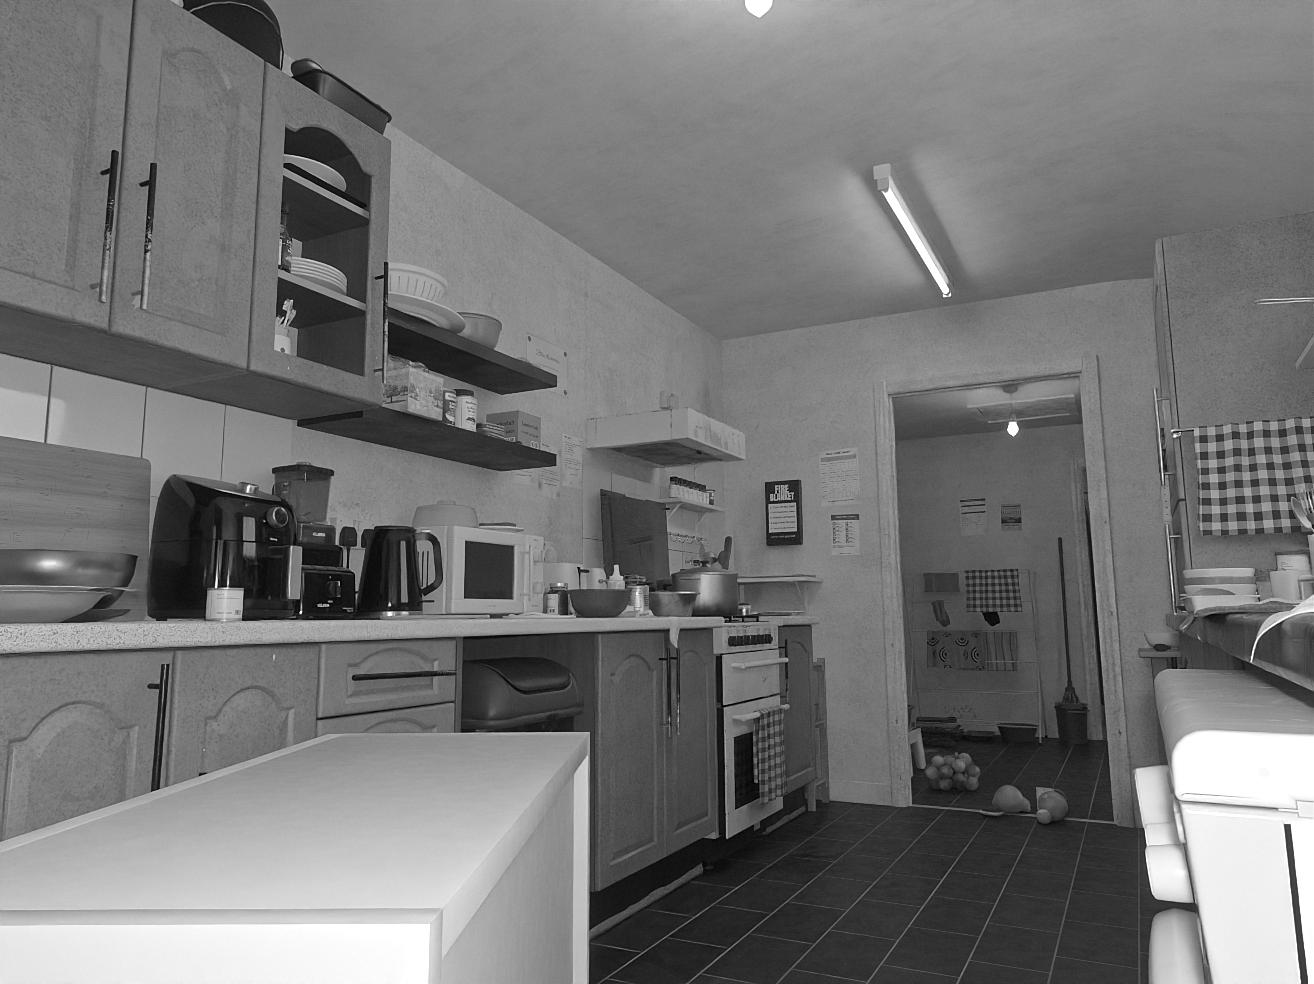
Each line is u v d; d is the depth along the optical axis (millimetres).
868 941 2604
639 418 3691
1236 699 633
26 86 1608
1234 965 449
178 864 571
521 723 2314
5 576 1575
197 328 1868
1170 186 3323
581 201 3445
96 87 1720
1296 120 2683
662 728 2975
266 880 533
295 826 671
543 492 3492
